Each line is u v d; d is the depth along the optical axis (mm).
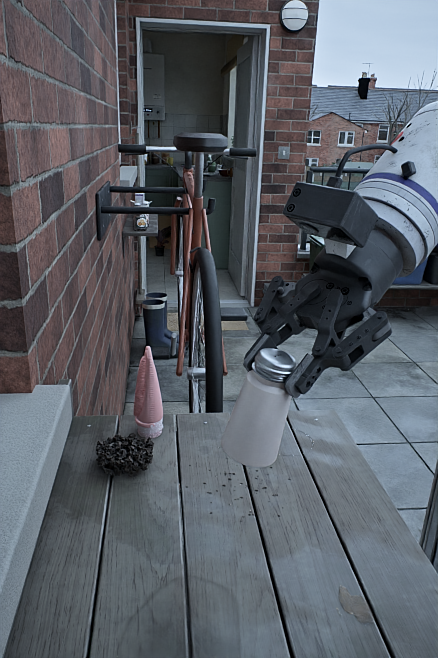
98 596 594
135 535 684
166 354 1957
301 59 3693
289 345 3568
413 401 2876
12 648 532
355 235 447
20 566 508
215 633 555
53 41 946
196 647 539
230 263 5184
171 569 633
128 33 3448
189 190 1737
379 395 2931
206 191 5132
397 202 491
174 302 4353
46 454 632
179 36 6357
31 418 701
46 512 719
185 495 761
